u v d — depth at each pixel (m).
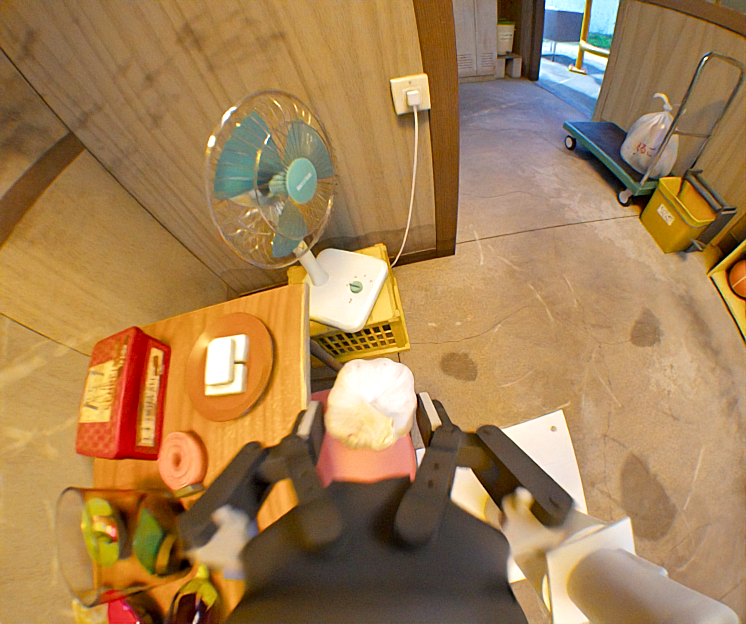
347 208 0.782
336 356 0.904
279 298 0.406
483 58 1.681
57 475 0.267
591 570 0.158
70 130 0.360
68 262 0.392
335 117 0.526
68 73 0.246
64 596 0.147
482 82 1.885
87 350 0.420
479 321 0.873
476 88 1.822
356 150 0.611
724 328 0.514
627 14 0.518
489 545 0.052
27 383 0.265
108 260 0.507
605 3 2.444
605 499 0.485
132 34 0.250
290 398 0.324
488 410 0.732
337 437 0.144
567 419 0.642
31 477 0.214
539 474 0.072
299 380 0.333
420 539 0.053
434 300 0.955
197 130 0.488
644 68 0.644
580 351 0.721
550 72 1.870
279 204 0.511
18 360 0.255
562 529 0.053
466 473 0.651
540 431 0.644
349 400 0.135
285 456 0.102
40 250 0.321
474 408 0.747
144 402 0.326
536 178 1.125
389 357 0.897
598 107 1.133
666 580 0.077
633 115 0.893
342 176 0.678
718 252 0.634
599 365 0.678
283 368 0.347
